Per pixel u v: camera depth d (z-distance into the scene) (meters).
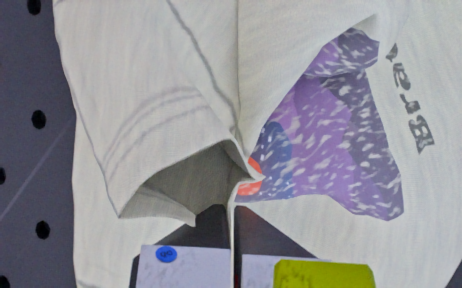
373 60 0.286
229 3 0.291
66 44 0.294
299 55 0.277
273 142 0.292
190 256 0.216
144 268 0.211
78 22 0.293
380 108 0.297
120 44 0.268
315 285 0.193
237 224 0.267
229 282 0.209
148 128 0.253
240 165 0.281
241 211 0.278
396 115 0.300
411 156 0.298
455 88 0.315
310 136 0.289
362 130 0.291
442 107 0.312
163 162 0.248
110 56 0.270
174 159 0.249
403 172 0.294
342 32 0.277
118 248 0.313
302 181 0.289
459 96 0.315
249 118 0.285
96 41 0.279
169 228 0.310
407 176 0.295
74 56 0.288
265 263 0.217
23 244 0.368
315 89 0.294
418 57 0.316
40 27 0.358
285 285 0.193
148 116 0.255
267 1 0.283
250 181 0.283
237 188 0.292
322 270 0.198
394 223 0.294
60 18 0.302
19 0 0.357
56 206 0.365
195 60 0.288
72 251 0.367
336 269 0.198
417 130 0.303
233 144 0.267
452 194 0.309
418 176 0.298
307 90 0.295
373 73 0.300
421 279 0.310
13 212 0.367
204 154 0.292
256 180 0.285
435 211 0.304
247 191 0.294
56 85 0.360
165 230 0.310
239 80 0.287
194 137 0.254
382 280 0.303
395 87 0.305
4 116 0.363
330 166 0.286
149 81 0.260
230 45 0.290
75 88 0.282
